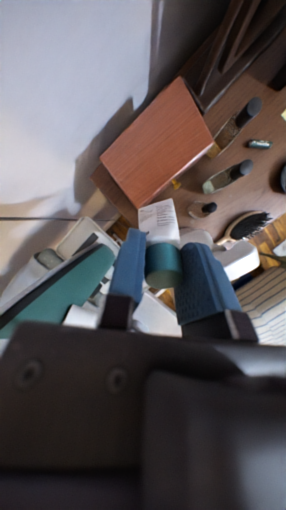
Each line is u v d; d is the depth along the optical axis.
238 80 0.238
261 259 1.274
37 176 0.224
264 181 0.297
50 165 0.227
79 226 0.338
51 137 0.190
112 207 0.772
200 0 0.181
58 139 0.200
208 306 0.053
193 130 0.205
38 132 0.171
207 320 0.055
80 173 0.307
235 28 0.155
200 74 0.224
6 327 0.119
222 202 0.314
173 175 0.227
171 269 0.065
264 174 0.292
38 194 0.258
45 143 0.190
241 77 0.237
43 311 0.145
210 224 0.332
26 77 0.123
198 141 0.210
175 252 0.074
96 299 0.402
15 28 0.096
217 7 0.211
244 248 0.134
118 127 0.279
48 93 0.146
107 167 0.224
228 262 0.127
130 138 0.210
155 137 0.209
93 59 0.151
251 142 0.263
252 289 1.012
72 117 0.189
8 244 0.307
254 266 0.128
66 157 0.239
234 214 0.323
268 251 1.246
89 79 0.166
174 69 0.261
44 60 0.123
